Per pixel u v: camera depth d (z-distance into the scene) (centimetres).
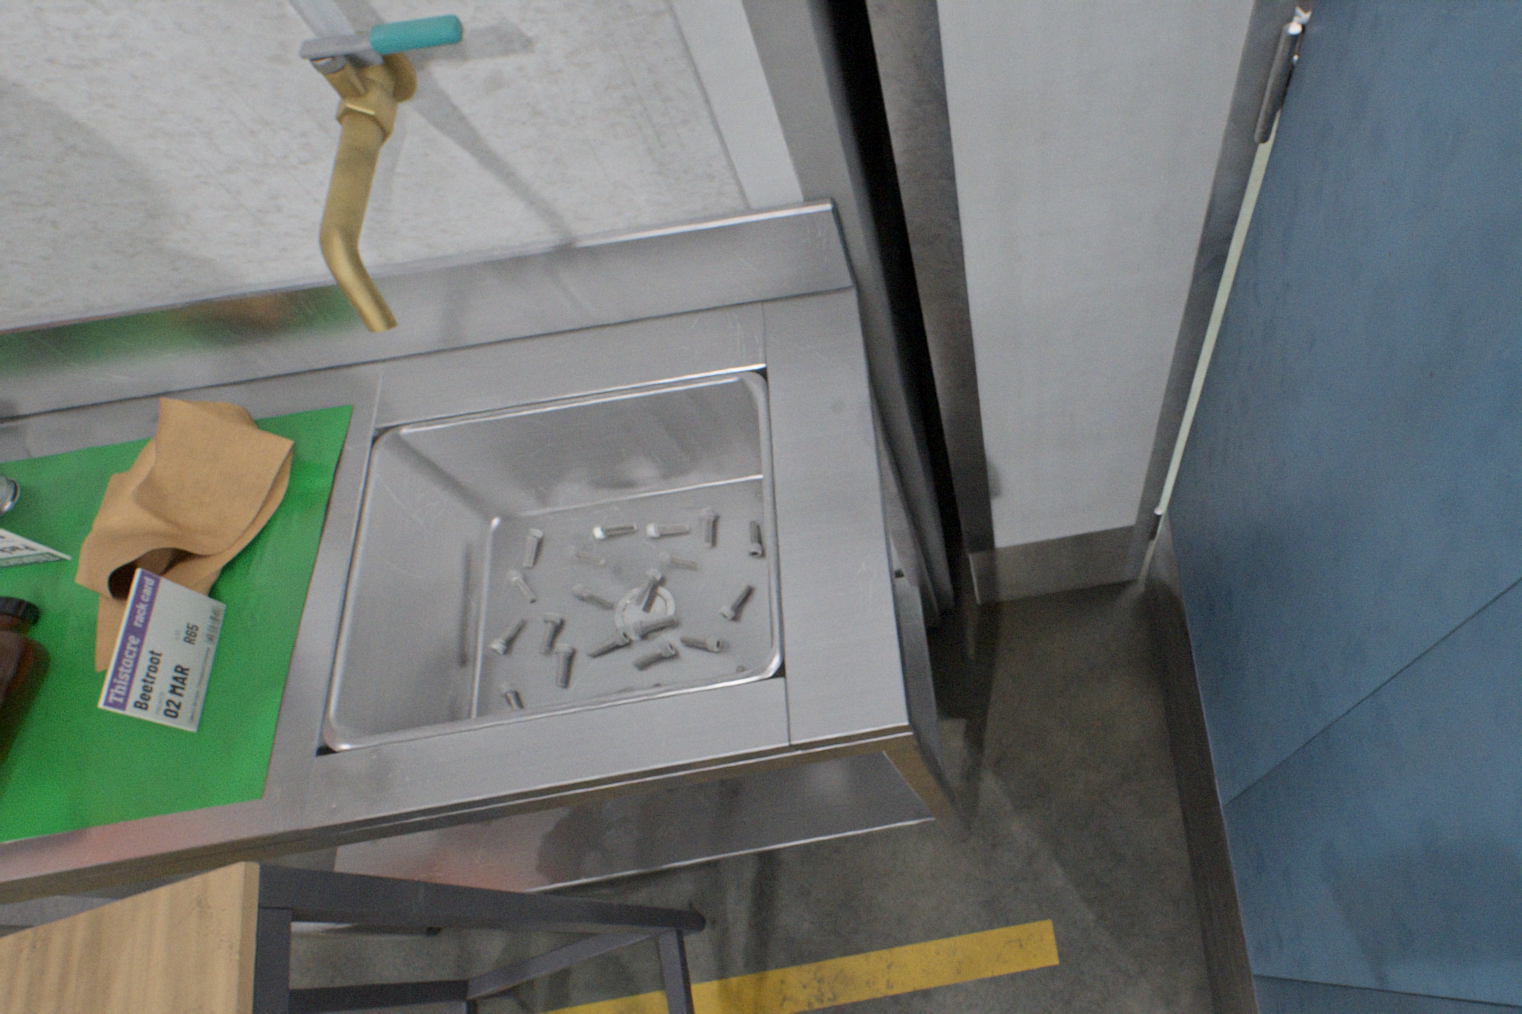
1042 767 153.8
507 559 91.9
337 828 65.2
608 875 125.1
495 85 61.9
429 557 82.4
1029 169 76.4
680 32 61.0
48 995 57.8
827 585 70.5
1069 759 154.3
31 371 76.5
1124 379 107.8
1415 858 59.8
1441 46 47.8
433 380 81.1
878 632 68.5
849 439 76.5
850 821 127.0
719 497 94.2
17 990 58.0
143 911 59.8
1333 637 71.4
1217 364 100.0
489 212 71.2
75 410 81.2
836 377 79.4
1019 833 149.2
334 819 63.9
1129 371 106.4
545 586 90.4
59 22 53.9
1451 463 50.6
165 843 63.6
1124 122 73.6
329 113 61.7
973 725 157.6
